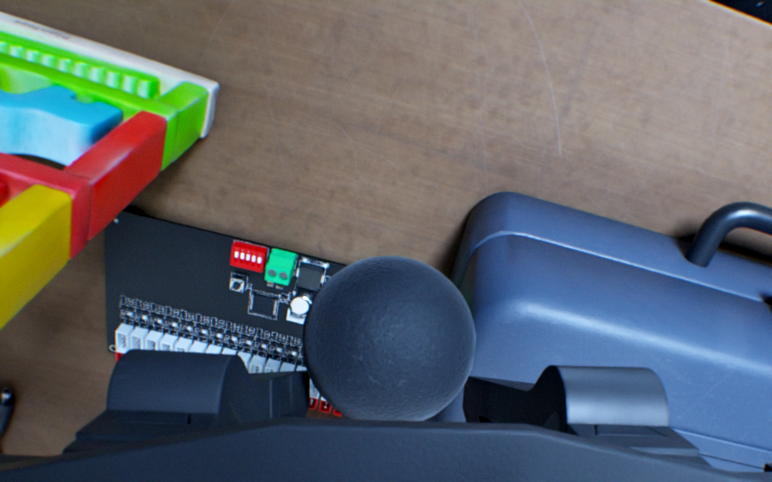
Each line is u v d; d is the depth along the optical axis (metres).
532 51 0.239
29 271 0.147
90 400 0.351
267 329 0.314
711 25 0.229
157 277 0.300
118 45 0.242
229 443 0.071
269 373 0.164
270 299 0.302
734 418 0.215
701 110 0.248
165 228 0.285
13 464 0.072
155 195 0.279
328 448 0.072
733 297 0.238
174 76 0.239
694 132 0.253
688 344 0.201
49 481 0.071
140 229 0.285
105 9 0.234
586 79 0.244
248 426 0.072
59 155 0.195
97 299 0.312
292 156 0.267
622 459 0.076
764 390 0.208
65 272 0.304
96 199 0.171
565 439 0.074
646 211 0.274
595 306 0.202
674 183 0.266
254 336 0.317
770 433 0.218
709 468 0.079
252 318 0.311
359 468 0.073
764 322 0.228
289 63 0.245
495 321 0.198
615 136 0.256
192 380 0.111
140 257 0.294
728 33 0.231
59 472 0.071
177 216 0.284
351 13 0.233
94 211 0.173
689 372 0.205
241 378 0.122
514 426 0.075
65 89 0.202
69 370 0.339
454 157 0.264
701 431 0.219
